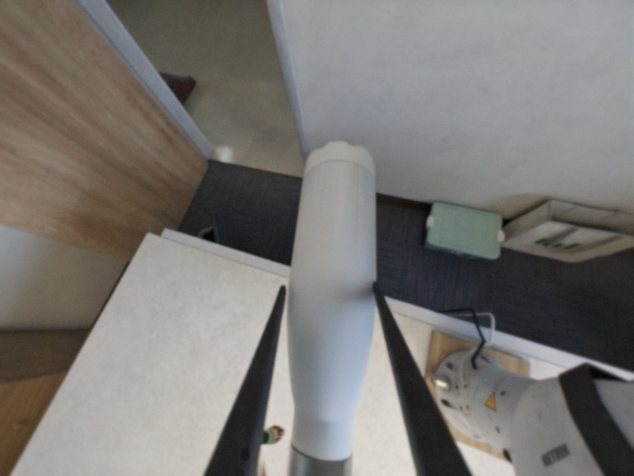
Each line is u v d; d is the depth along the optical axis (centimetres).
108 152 117.3
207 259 68.6
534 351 50.2
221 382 56.6
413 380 10.6
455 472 8.0
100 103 109.4
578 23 55.8
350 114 101.3
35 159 92.6
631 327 115.8
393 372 11.8
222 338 60.2
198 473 50.9
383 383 51.8
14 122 85.1
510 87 72.7
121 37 115.1
